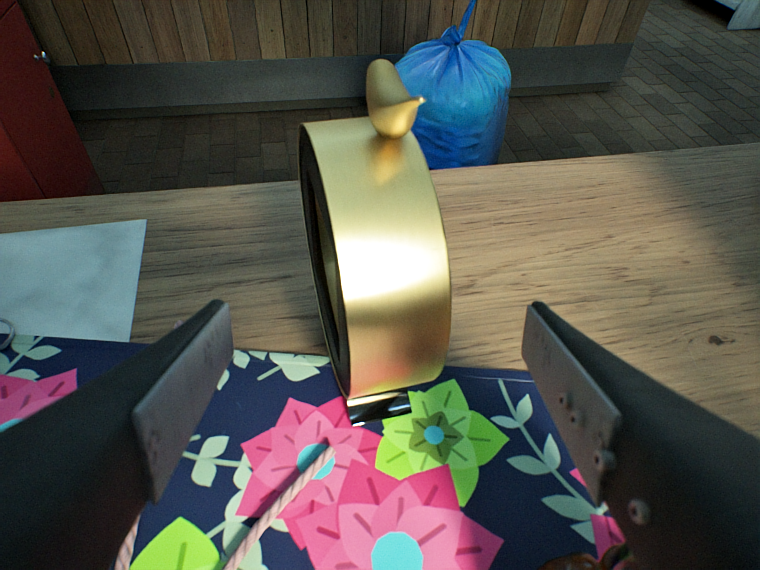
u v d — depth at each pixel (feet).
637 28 7.536
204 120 7.209
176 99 7.010
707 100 8.198
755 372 0.852
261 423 0.747
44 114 4.715
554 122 7.531
